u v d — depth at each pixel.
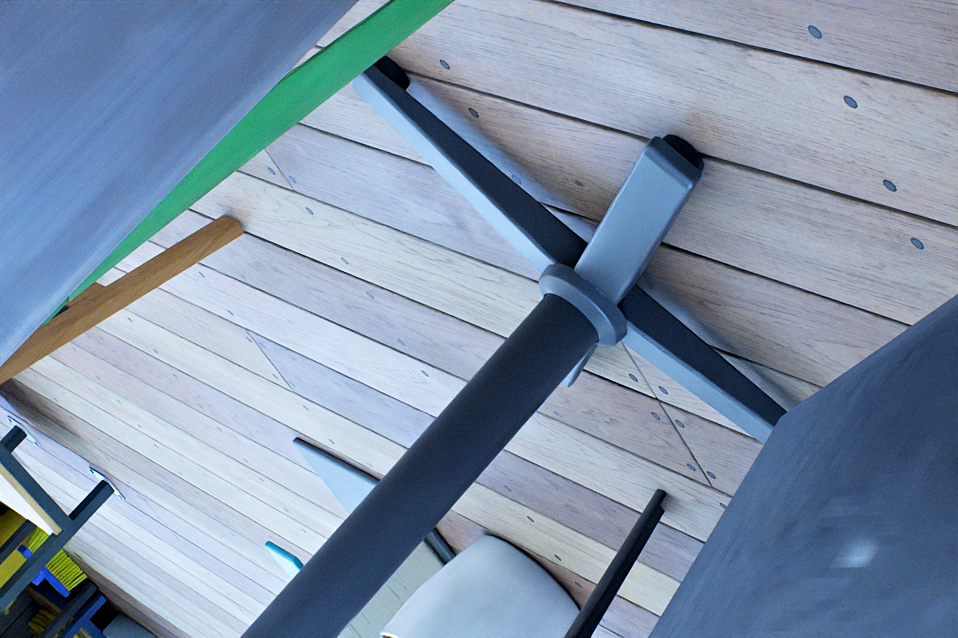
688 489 2.282
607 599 2.350
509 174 1.968
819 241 1.647
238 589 4.897
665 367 1.926
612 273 1.844
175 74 0.406
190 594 5.507
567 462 2.498
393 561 1.820
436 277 2.323
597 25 1.631
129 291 2.590
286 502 3.776
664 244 1.857
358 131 2.149
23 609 7.284
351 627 3.152
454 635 2.858
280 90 1.463
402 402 2.790
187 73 0.408
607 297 1.884
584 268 1.872
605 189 1.848
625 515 2.501
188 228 2.858
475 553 2.944
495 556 2.925
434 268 2.306
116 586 6.503
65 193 0.398
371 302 2.550
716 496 2.239
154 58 0.403
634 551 2.368
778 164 1.601
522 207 1.920
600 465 2.423
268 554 4.285
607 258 1.830
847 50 1.414
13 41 0.385
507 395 1.862
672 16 1.541
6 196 0.390
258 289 2.855
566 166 1.867
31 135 0.391
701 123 1.636
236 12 0.411
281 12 0.417
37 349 2.529
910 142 1.447
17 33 0.385
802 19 1.424
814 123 1.518
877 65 1.403
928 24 1.326
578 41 1.673
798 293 1.742
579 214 1.928
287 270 2.689
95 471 5.011
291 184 2.421
